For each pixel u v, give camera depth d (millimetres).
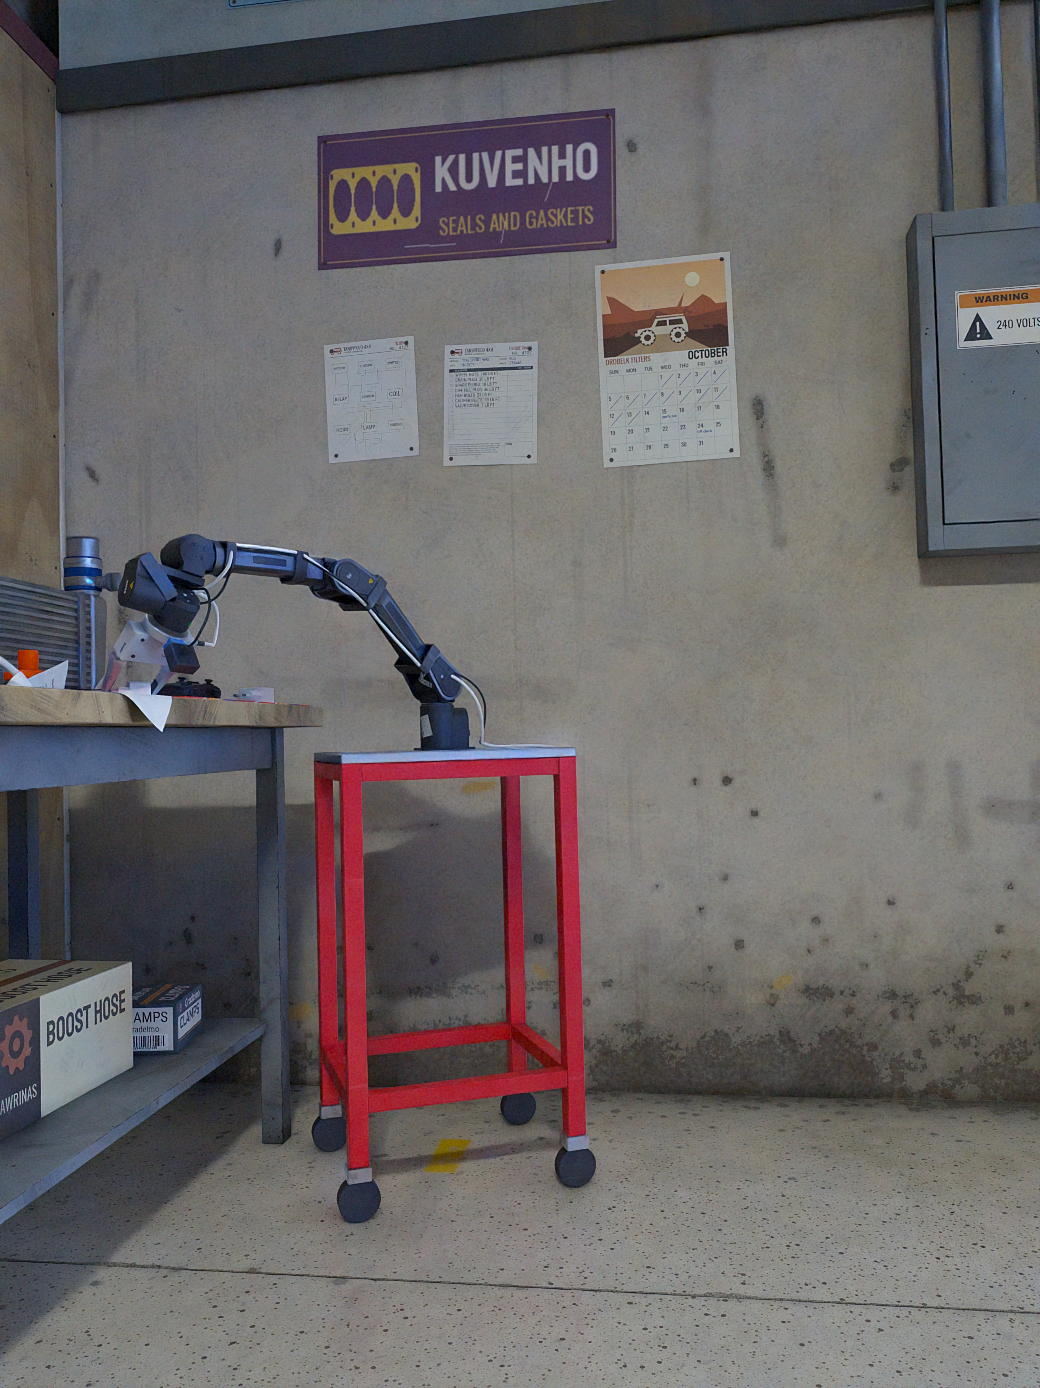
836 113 2372
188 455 2575
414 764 1827
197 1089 2479
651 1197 1841
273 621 2532
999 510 2194
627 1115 2240
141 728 1634
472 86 2497
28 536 2467
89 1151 1494
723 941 2357
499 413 2463
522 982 2207
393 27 2523
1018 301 2199
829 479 2351
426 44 2491
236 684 2541
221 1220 1795
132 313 2607
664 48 2433
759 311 2384
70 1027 1688
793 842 2341
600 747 2409
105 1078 1775
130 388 2603
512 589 2449
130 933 2563
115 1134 1563
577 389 2440
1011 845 2274
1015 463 2192
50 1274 1625
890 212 2348
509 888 2206
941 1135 2087
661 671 2394
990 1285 1525
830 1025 2318
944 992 2286
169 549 1675
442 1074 2441
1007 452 2194
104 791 2583
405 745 2476
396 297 2510
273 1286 1573
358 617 2501
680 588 2393
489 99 2490
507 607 2449
